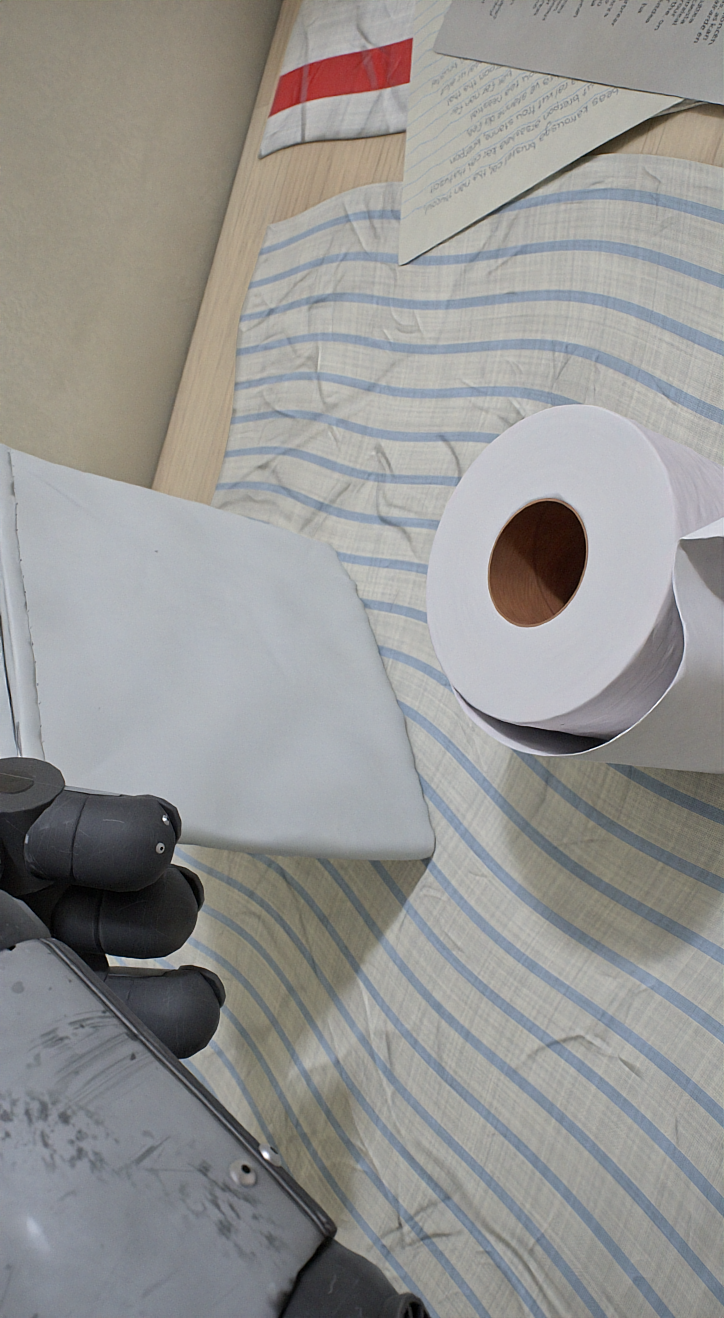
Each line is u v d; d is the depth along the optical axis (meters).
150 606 0.349
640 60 0.352
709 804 0.293
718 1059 0.279
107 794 0.259
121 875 0.251
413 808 0.374
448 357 0.412
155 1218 0.137
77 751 0.303
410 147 0.451
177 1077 0.159
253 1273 0.136
